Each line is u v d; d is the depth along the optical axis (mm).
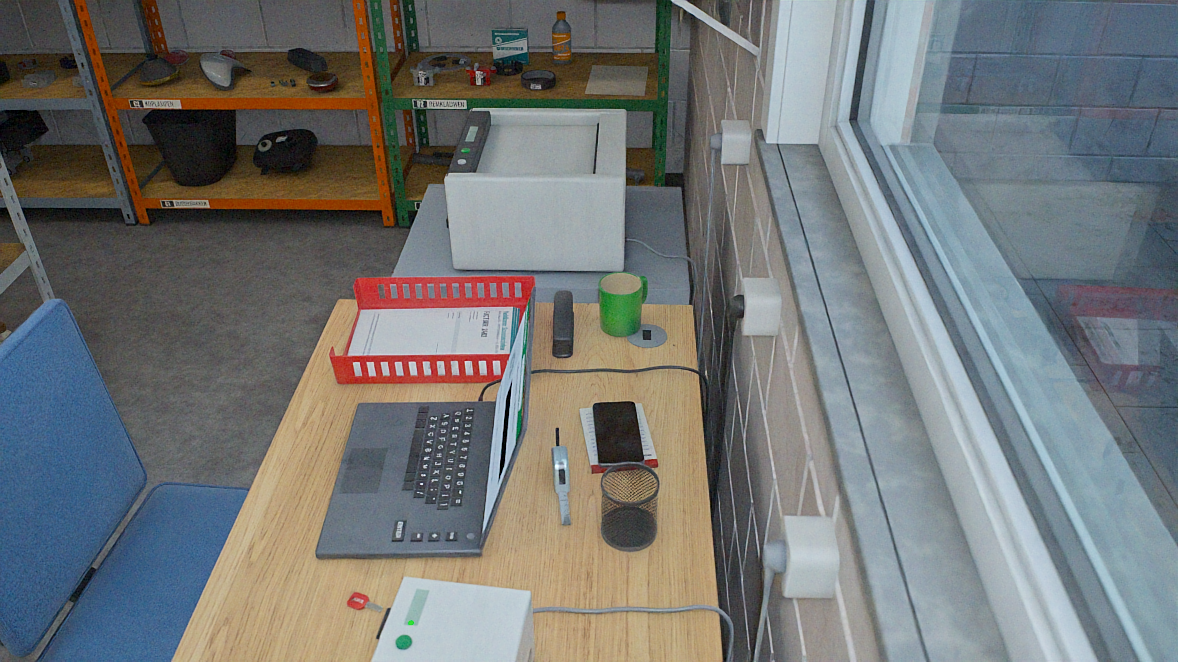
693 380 1670
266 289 3292
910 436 911
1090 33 3612
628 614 1258
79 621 1575
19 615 1477
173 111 3753
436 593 1132
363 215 3731
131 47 3798
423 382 1663
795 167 1401
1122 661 620
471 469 1464
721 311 2311
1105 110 3784
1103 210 3740
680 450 1522
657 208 2241
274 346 3014
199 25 3732
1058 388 964
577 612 1256
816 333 1054
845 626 980
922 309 972
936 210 1282
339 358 1628
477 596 1128
